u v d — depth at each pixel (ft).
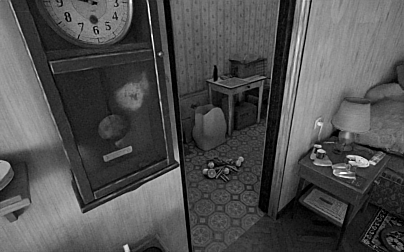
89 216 2.375
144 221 2.920
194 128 9.132
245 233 5.698
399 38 8.235
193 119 9.791
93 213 2.395
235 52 10.851
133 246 2.939
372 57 6.892
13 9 1.182
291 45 4.169
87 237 2.444
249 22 10.797
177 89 2.574
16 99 1.662
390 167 5.718
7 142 1.712
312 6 3.814
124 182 1.988
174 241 3.475
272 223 5.949
